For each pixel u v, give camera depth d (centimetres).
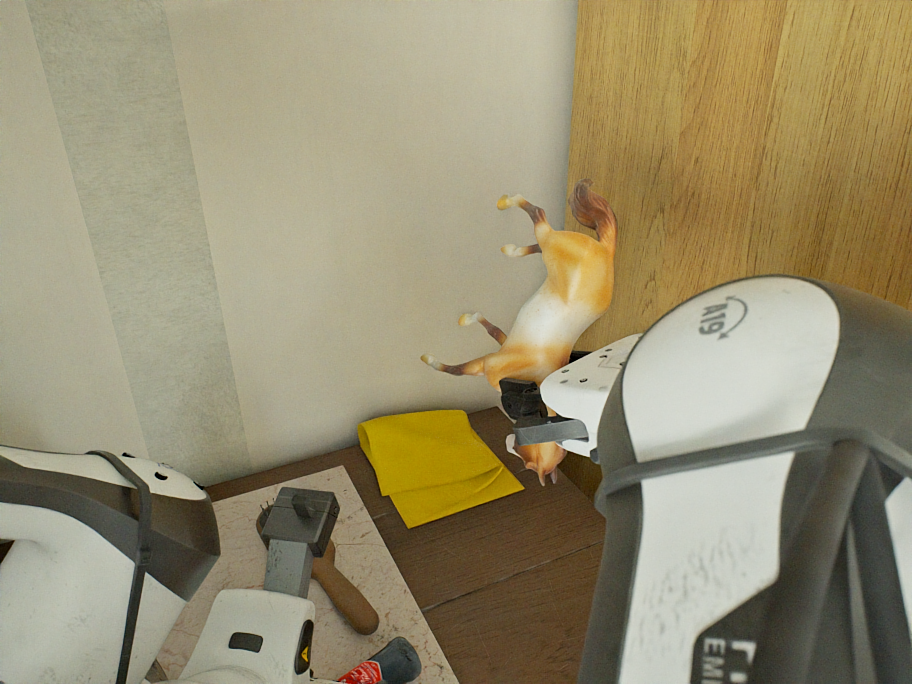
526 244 98.9
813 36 57.9
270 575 47.2
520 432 42.8
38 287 73.8
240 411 90.2
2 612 33.5
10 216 70.0
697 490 17.0
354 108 80.4
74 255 74.0
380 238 88.7
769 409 17.3
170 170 74.6
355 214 85.8
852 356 17.5
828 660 13.0
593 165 89.1
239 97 74.6
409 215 89.1
